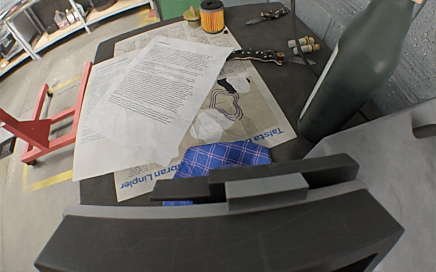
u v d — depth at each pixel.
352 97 0.167
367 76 0.139
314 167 0.054
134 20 2.074
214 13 0.359
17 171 1.045
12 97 1.486
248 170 0.054
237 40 0.395
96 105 0.305
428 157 0.120
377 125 0.134
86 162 0.251
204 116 0.296
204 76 0.335
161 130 0.282
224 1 1.071
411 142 0.127
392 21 0.106
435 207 0.098
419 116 0.141
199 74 0.339
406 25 0.104
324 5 0.368
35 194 0.980
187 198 0.051
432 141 0.127
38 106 1.214
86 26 1.904
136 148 0.265
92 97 0.315
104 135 0.275
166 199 0.050
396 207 0.102
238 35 0.405
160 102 0.307
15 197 0.933
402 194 0.106
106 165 0.251
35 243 0.800
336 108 0.192
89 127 0.282
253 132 0.285
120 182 0.241
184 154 0.261
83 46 1.858
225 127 0.288
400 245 0.088
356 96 0.163
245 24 0.405
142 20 2.057
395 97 0.279
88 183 0.237
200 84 0.327
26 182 1.013
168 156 0.262
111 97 0.313
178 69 0.346
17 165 1.072
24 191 0.973
